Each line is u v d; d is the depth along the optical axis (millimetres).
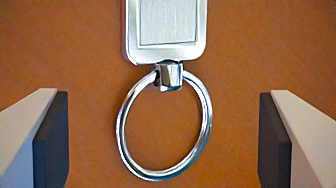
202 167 281
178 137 274
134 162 264
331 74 306
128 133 264
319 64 302
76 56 250
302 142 135
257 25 284
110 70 257
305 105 160
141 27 257
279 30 290
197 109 276
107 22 254
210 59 276
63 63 248
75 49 250
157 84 264
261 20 285
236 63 282
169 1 261
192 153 276
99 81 256
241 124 287
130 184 267
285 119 151
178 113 273
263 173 165
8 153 128
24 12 239
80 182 257
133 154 266
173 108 271
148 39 259
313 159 126
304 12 295
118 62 258
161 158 272
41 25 243
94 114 256
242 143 289
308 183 126
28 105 159
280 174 144
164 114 270
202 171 281
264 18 286
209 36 275
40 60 244
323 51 302
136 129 265
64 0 245
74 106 252
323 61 303
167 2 260
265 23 286
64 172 169
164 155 272
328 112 308
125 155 261
